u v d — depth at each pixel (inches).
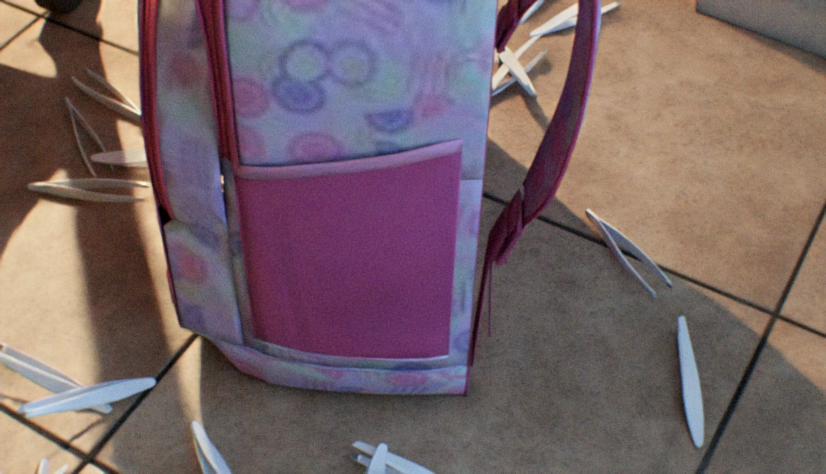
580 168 37.82
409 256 27.09
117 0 43.27
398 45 23.05
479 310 30.21
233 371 32.39
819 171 37.97
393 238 26.63
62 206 36.33
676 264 35.22
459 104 24.12
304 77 23.69
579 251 35.51
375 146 24.93
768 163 38.16
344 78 23.68
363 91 23.90
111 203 36.45
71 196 36.47
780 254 35.54
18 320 33.35
